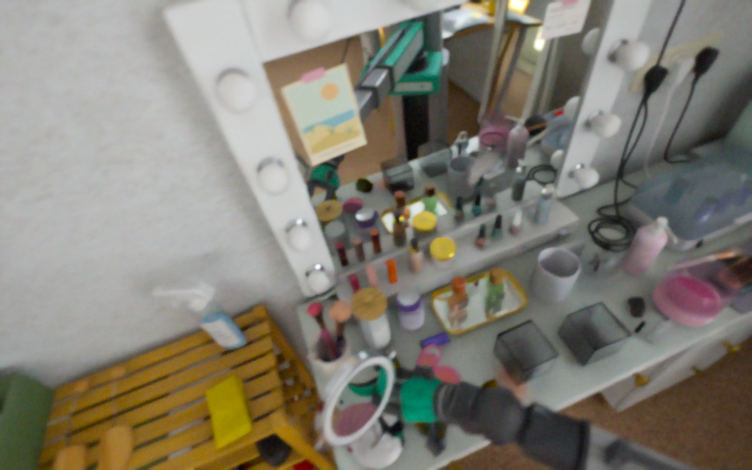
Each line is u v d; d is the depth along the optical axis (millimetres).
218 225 700
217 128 576
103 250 650
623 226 916
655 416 1265
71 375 834
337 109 572
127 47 468
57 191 556
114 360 851
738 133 953
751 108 908
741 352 1360
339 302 681
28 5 411
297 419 1087
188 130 563
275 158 580
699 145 1122
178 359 809
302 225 688
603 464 444
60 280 660
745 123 931
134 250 672
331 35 490
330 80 538
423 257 884
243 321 851
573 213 907
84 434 727
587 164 888
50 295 673
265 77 497
